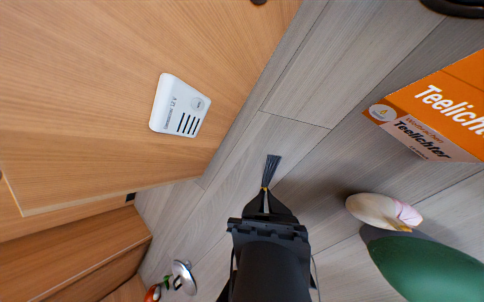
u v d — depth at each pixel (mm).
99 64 93
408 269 100
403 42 137
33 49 73
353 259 178
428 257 99
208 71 156
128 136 142
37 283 362
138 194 668
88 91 98
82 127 110
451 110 98
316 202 198
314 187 198
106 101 109
